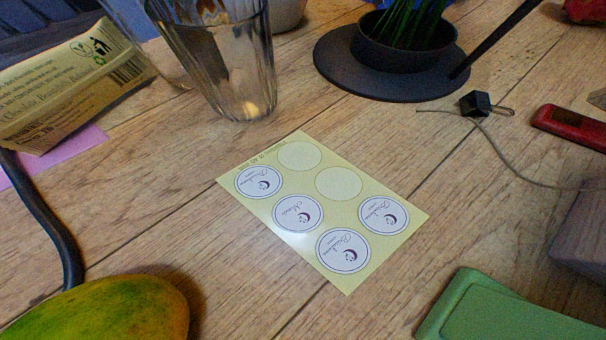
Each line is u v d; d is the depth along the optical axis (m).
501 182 0.167
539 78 0.227
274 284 0.130
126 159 0.170
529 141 0.187
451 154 0.179
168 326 0.090
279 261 0.137
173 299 0.102
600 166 0.176
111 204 0.152
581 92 0.218
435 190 0.163
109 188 0.158
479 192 0.163
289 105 0.201
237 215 0.150
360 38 0.198
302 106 0.201
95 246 0.138
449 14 0.285
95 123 0.186
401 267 0.137
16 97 0.137
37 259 0.134
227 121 0.190
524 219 0.153
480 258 0.140
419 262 0.138
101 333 0.076
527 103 0.209
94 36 0.158
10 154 0.169
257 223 0.148
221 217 0.149
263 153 0.174
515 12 0.147
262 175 0.164
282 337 0.118
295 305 0.126
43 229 0.143
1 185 0.157
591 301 0.130
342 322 0.122
